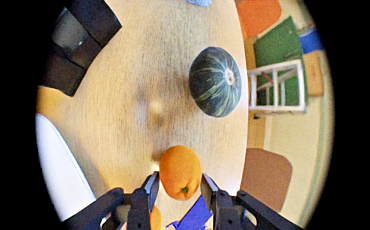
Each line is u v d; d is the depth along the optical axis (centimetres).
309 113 56.0
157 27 10.4
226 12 14.3
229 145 14.2
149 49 10.3
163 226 11.0
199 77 6.9
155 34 10.4
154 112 10.7
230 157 14.4
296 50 49.7
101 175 8.5
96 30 5.7
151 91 10.6
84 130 7.8
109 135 9.0
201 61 6.7
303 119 64.4
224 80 6.7
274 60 83.5
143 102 10.3
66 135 6.6
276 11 28.1
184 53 11.7
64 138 6.4
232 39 14.5
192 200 12.4
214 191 6.2
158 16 10.4
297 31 47.4
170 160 7.7
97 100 8.4
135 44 9.7
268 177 33.7
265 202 32.1
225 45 13.9
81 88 7.5
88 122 8.0
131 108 9.9
